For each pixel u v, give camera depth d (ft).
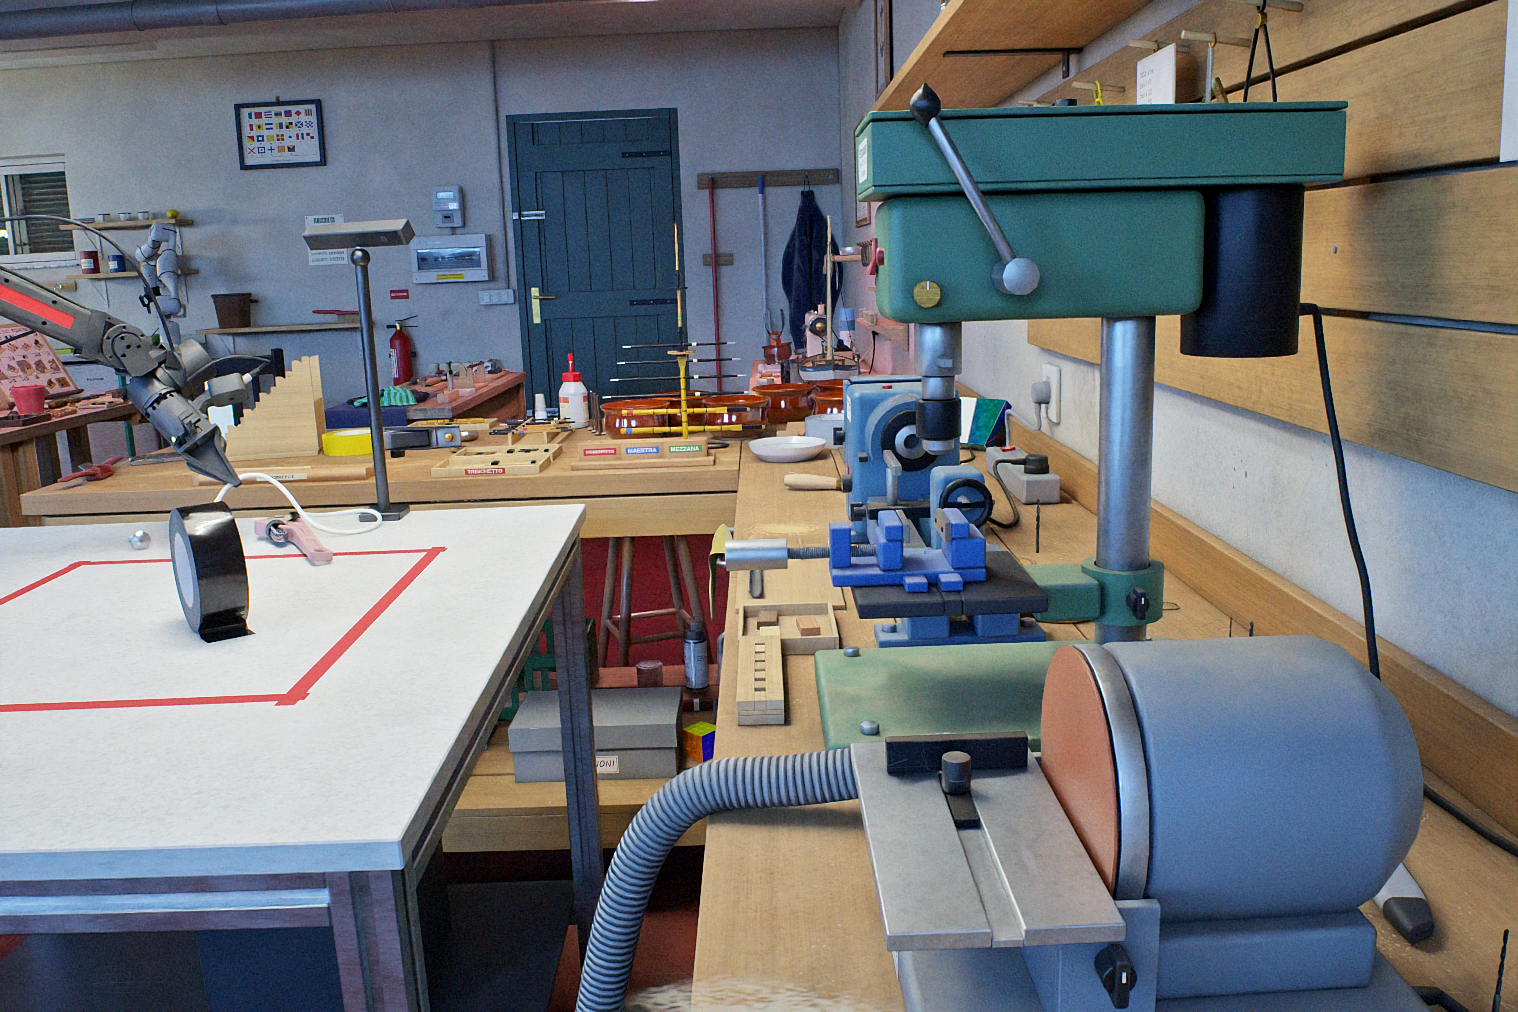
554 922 5.753
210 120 19.768
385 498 5.607
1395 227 2.542
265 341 20.523
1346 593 2.964
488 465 6.748
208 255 20.221
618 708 7.450
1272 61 3.118
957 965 1.708
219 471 5.150
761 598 3.920
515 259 20.271
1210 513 3.886
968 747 1.870
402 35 18.805
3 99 19.666
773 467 6.527
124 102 19.696
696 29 19.401
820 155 19.941
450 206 19.832
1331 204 2.831
